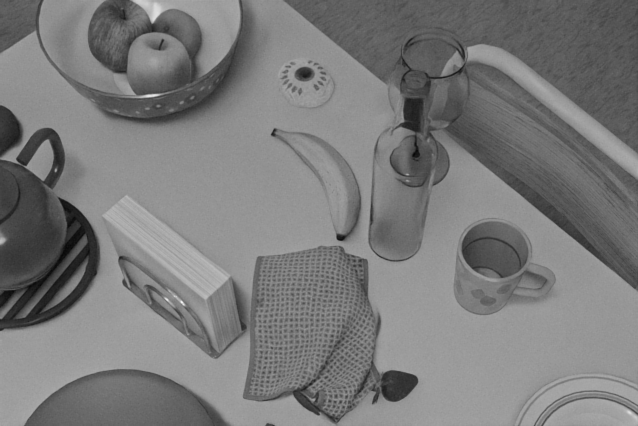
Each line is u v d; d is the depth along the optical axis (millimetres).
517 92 2073
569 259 1059
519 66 1035
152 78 1049
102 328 1009
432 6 2158
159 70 1044
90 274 1013
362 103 1132
